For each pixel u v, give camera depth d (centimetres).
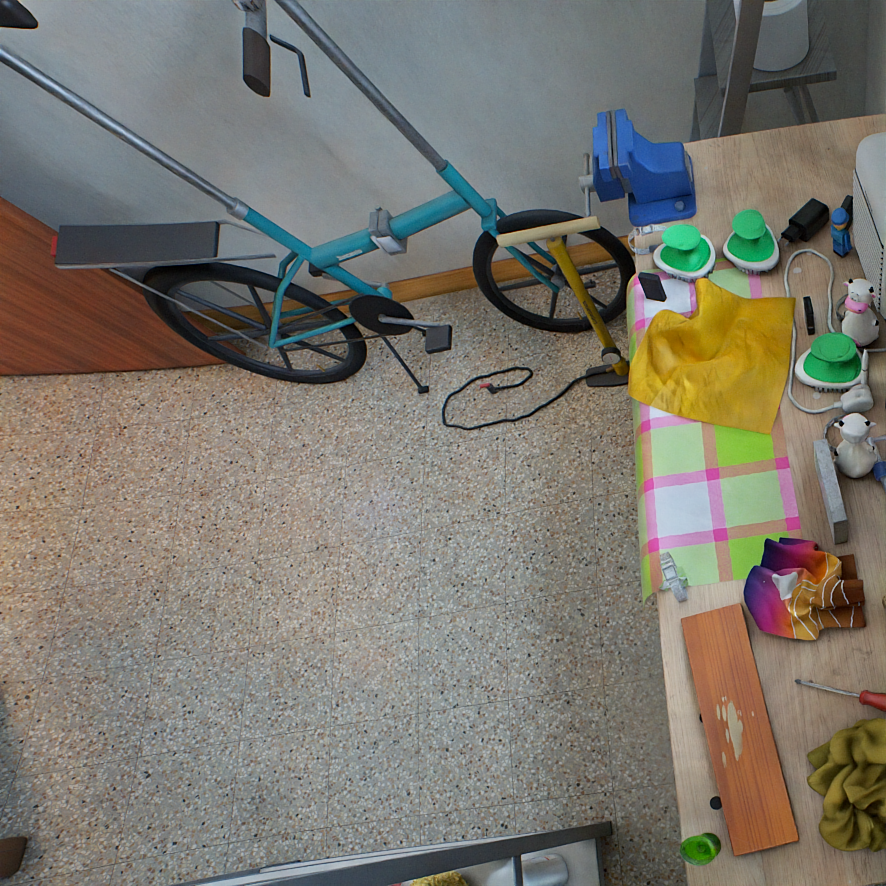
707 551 95.8
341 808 173.3
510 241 147.8
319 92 156.5
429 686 181.9
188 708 182.5
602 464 198.5
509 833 170.4
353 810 173.1
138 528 199.1
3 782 178.7
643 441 101.2
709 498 98.0
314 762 177.0
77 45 148.5
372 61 151.7
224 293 206.3
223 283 202.8
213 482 202.9
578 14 148.1
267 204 180.5
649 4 148.3
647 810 171.2
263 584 192.4
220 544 196.7
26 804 176.8
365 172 175.3
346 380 211.7
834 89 174.6
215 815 173.9
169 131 162.6
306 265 200.3
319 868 116.8
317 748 178.1
